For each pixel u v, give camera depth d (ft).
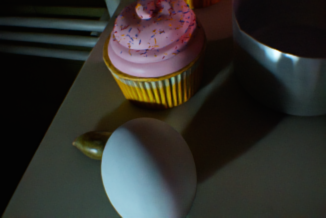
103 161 0.569
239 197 0.617
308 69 0.591
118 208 0.541
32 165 0.719
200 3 0.934
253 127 0.700
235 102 0.743
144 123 0.572
